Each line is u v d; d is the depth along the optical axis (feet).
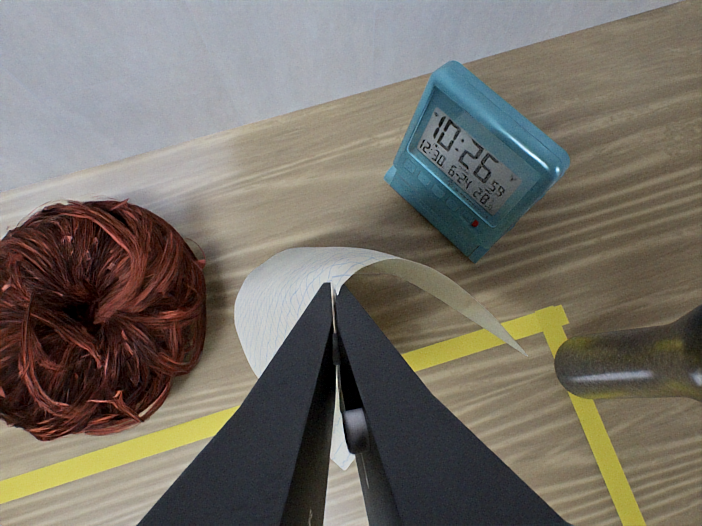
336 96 1.147
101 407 0.846
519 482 0.177
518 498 0.171
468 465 0.185
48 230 0.946
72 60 0.822
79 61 0.828
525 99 1.148
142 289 0.876
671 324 0.649
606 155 1.111
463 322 1.028
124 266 0.896
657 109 1.136
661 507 0.938
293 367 0.244
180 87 0.961
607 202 1.085
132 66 0.873
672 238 1.063
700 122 1.126
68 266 0.908
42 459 0.978
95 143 1.049
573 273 1.048
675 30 1.184
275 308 0.534
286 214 1.092
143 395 0.893
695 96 1.142
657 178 1.096
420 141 0.934
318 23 0.907
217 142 1.136
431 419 0.207
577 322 1.023
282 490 0.178
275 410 0.216
